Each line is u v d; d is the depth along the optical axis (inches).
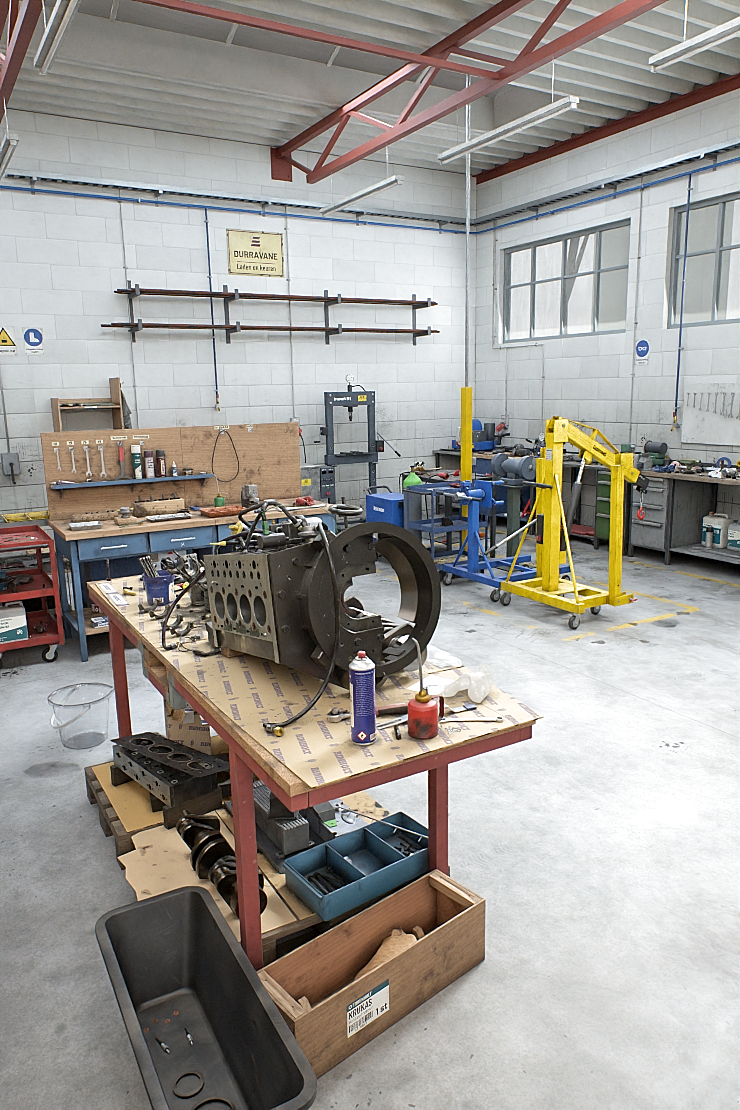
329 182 375.00
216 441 240.88
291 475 257.06
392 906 97.23
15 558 243.45
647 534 310.98
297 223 370.54
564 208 362.17
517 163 387.81
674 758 148.92
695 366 315.83
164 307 346.57
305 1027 78.98
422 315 413.37
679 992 91.87
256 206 359.39
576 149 354.95
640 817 128.96
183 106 311.76
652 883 111.93
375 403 408.23
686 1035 85.81
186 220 344.92
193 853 103.33
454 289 420.56
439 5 231.16
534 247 390.39
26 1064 83.77
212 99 298.73
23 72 273.65
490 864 117.12
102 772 135.38
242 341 367.02
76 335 330.50
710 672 192.45
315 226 375.26
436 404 427.38
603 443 362.74
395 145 361.35
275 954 95.29
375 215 387.73
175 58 273.12
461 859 118.50
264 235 363.35
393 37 249.00
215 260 354.24
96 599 143.23
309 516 234.02
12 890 113.21
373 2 231.54
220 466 244.39
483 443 415.04
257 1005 76.75
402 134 276.56
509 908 107.19
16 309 317.56
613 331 353.00
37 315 321.79
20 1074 82.55
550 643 216.30
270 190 361.37
